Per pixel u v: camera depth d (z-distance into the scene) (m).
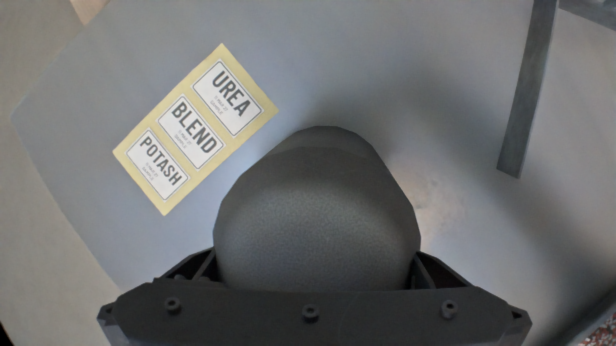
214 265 0.164
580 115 0.336
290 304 0.107
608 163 0.342
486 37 0.327
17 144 1.109
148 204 0.328
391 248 0.160
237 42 0.319
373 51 0.324
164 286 0.107
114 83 0.318
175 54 0.318
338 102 0.327
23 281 1.153
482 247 0.343
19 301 1.160
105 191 0.326
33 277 1.153
